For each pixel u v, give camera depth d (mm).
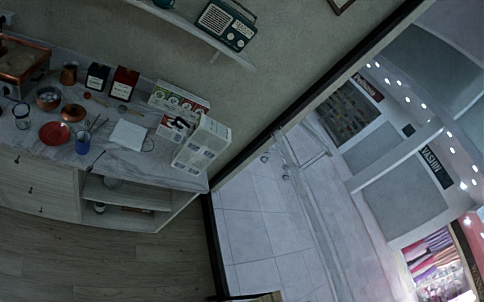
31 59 387
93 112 601
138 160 638
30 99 413
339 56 962
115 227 1031
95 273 846
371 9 713
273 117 1288
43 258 658
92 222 939
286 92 1129
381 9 709
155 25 647
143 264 1103
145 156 670
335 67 1001
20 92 352
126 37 645
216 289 1304
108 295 813
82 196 716
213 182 1721
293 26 782
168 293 1075
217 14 573
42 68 439
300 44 871
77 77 617
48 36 477
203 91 998
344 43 890
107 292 821
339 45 899
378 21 774
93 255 907
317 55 940
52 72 421
